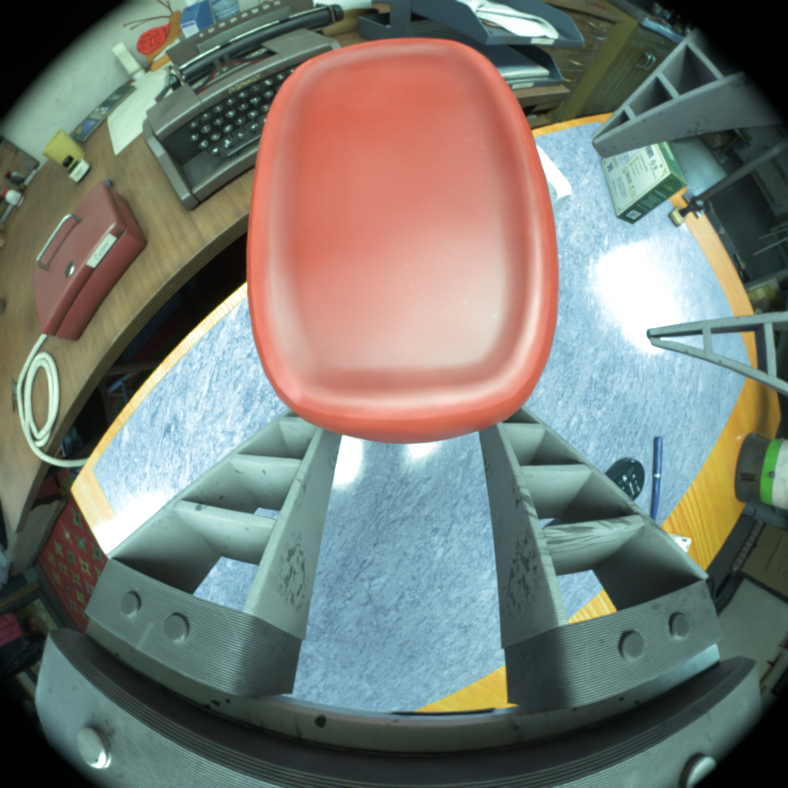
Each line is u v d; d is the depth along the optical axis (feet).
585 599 1.030
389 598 1.005
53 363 0.878
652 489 1.041
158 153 0.711
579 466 0.178
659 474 1.000
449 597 1.012
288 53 0.636
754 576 2.964
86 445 1.482
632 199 0.897
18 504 0.873
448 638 1.011
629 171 0.855
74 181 0.892
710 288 1.066
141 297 0.921
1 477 0.864
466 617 1.014
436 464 1.012
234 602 0.986
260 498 0.217
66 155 0.724
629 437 1.036
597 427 1.031
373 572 1.004
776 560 2.590
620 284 1.039
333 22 0.661
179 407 0.985
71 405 0.911
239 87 0.677
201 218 0.930
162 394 0.983
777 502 0.716
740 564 3.368
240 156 0.841
